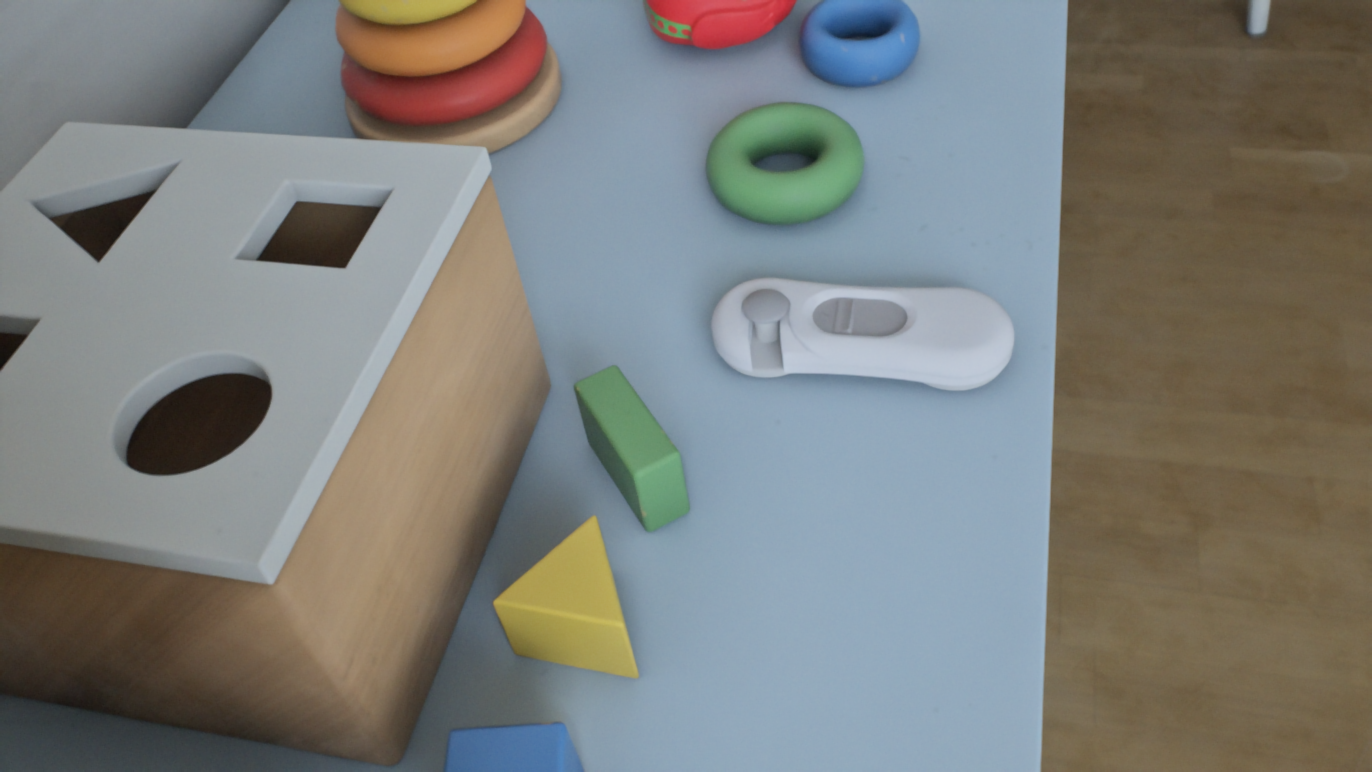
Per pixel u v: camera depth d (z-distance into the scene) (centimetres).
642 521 40.5
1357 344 111.8
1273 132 133.7
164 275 34.9
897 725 35.3
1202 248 122.5
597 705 36.7
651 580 39.6
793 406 44.1
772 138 52.8
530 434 44.0
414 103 54.3
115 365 32.5
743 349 44.1
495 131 55.7
